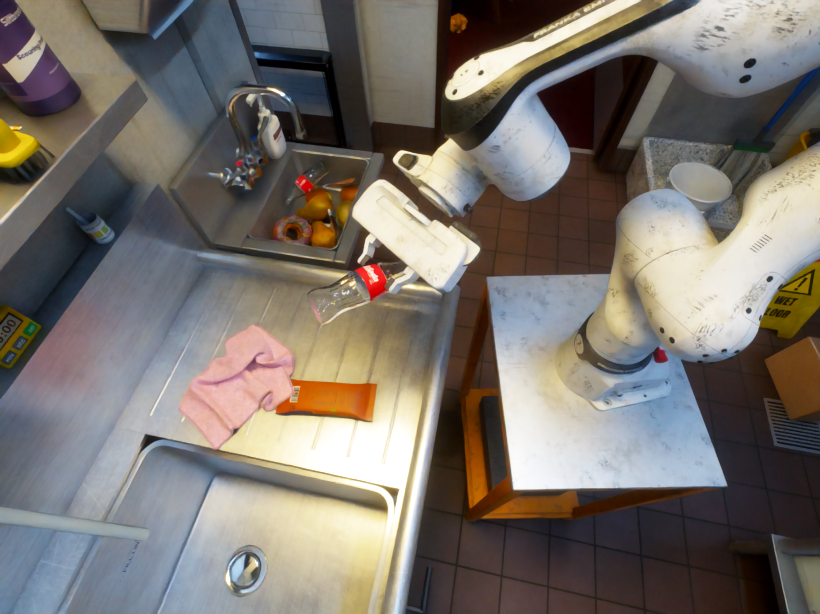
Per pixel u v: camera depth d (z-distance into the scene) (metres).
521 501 1.404
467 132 0.431
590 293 0.933
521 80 0.396
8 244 0.476
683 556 1.440
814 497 1.525
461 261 0.544
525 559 1.446
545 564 1.437
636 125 2.166
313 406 0.814
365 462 0.783
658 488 0.733
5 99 0.586
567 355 0.805
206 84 1.003
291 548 0.984
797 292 1.686
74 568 0.705
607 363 0.701
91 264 0.736
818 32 0.324
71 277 0.722
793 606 1.174
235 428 0.804
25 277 0.665
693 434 0.770
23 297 0.667
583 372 0.769
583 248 2.140
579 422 0.786
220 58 1.041
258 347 0.862
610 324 0.645
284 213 1.282
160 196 0.851
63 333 0.690
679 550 1.449
